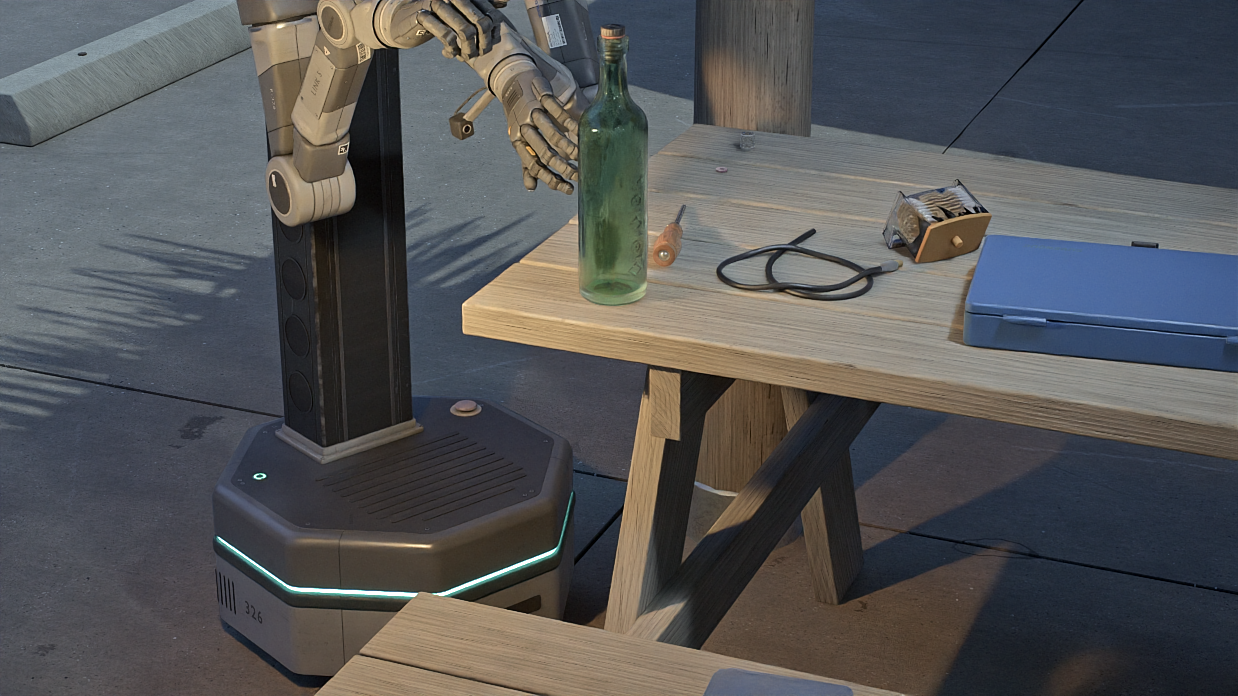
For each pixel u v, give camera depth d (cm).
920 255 250.9
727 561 261.0
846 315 238.0
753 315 237.9
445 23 239.2
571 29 292.6
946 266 251.8
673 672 227.3
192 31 598.7
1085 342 226.4
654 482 245.6
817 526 317.5
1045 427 219.8
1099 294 230.2
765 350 229.1
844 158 288.6
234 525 308.7
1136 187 277.9
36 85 541.4
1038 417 219.7
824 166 285.5
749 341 231.2
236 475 314.3
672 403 236.9
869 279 246.1
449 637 233.7
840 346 230.0
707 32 317.2
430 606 239.8
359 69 260.6
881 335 232.8
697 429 255.1
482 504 306.1
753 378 230.5
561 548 313.1
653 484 245.6
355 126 304.6
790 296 243.1
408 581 298.2
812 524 317.5
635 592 245.6
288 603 301.3
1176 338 223.8
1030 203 272.2
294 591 300.9
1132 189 277.2
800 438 288.5
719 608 260.8
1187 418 213.9
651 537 245.7
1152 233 262.2
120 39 580.2
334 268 309.7
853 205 271.3
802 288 243.1
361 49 258.1
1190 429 214.0
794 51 316.6
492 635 234.1
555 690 224.0
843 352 228.6
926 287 245.7
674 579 253.3
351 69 259.2
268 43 268.7
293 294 313.6
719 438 339.3
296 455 320.4
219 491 310.9
